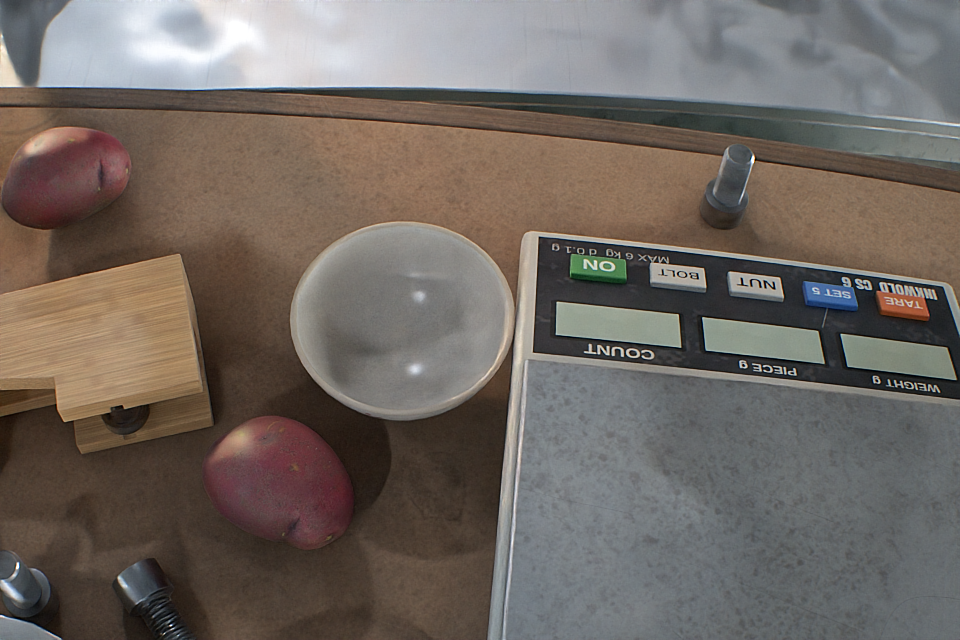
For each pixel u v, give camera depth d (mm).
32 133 872
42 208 782
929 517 646
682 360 711
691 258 780
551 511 647
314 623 722
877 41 994
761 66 976
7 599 704
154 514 749
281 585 731
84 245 829
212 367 790
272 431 700
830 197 851
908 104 965
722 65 975
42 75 969
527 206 843
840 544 640
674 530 643
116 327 732
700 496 651
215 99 882
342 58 972
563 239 787
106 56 976
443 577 734
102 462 763
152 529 745
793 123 979
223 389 784
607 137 868
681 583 631
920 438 666
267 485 684
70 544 740
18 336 729
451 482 759
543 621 622
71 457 764
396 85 960
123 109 880
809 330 736
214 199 844
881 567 634
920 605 625
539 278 757
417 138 866
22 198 779
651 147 868
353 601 728
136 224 836
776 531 643
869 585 630
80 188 784
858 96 966
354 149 862
